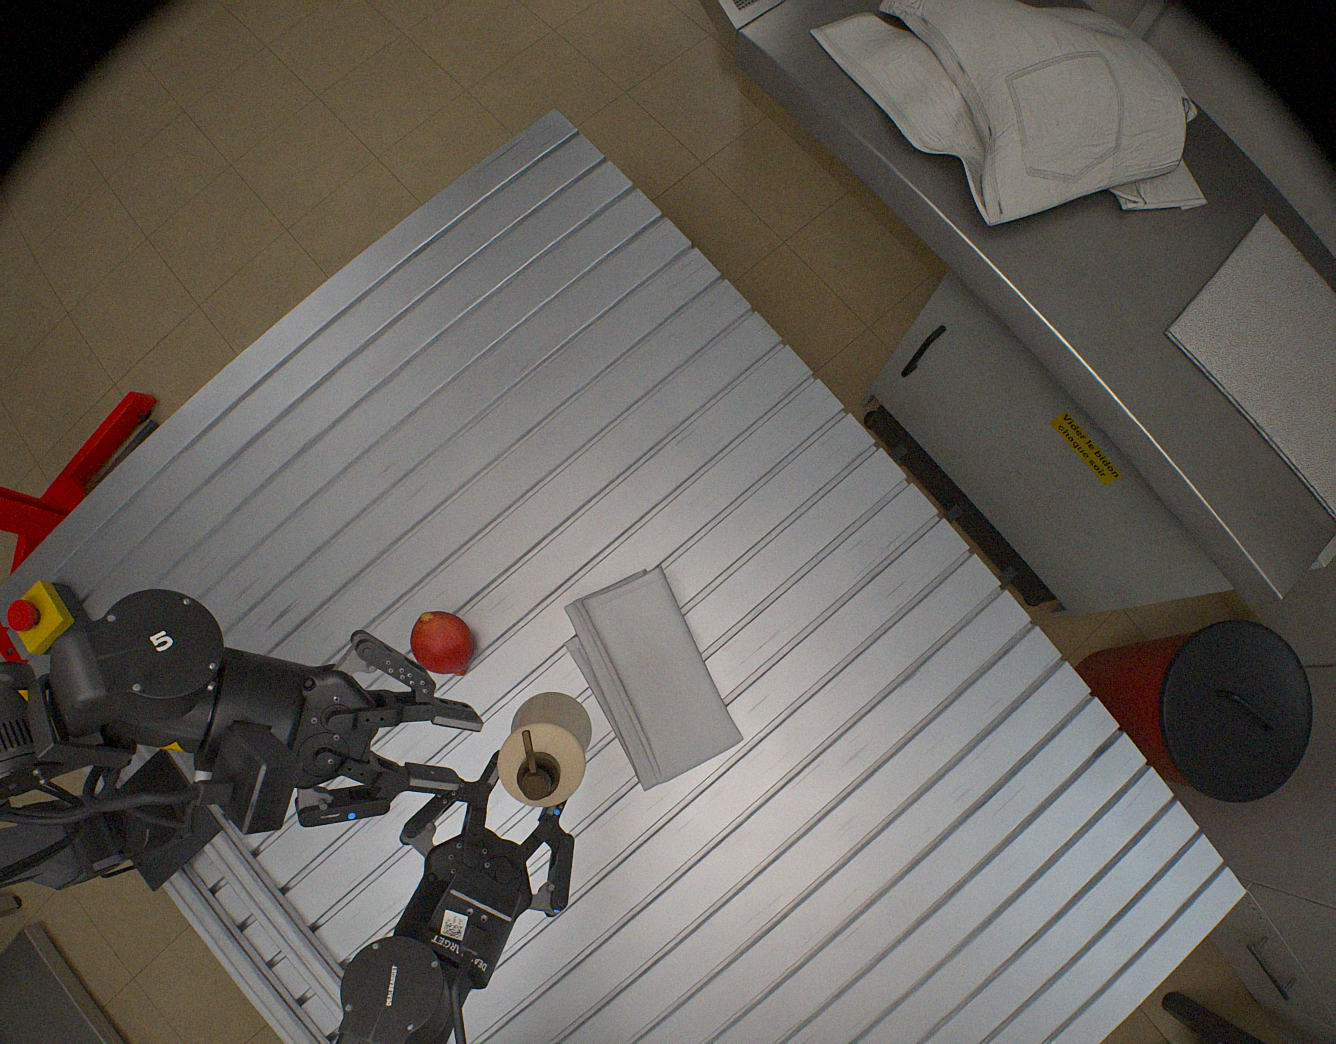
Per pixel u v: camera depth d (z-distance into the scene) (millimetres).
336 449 865
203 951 1545
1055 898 826
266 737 355
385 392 870
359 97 1706
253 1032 1532
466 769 836
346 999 372
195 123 1704
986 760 839
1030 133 653
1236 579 725
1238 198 721
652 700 794
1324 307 701
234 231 1677
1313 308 701
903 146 721
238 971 791
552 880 531
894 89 711
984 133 681
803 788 836
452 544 856
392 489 873
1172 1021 1537
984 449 1249
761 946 822
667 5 1728
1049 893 827
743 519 859
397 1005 375
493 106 1702
